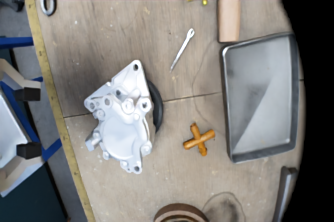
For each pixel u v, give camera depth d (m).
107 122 0.240
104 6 0.309
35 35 0.364
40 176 1.639
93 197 0.473
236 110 0.299
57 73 0.380
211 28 0.274
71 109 0.399
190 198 0.389
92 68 0.353
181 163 0.367
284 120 0.278
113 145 0.249
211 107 0.314
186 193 0.387
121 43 0.322
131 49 0.320
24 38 0.566
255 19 0.249
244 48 0.265
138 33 0.308
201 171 0.360
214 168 0.350
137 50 0.318
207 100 0.312
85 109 0.389
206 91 0.307
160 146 0.367
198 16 0.274
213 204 0.378
